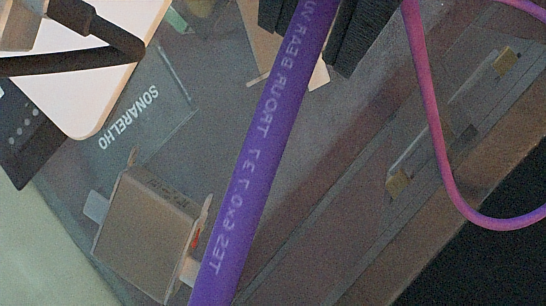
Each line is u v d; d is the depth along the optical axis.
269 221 1.321
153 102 1.287
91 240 1.371
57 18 0.298
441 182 0.501
